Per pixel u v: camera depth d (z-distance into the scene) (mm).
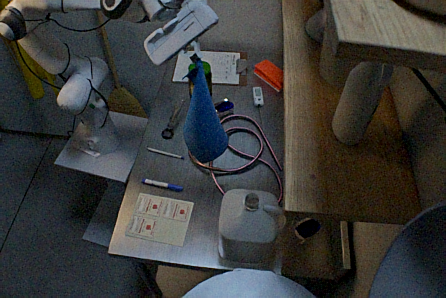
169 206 1079
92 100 1205
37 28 1043
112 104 1901
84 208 2048
